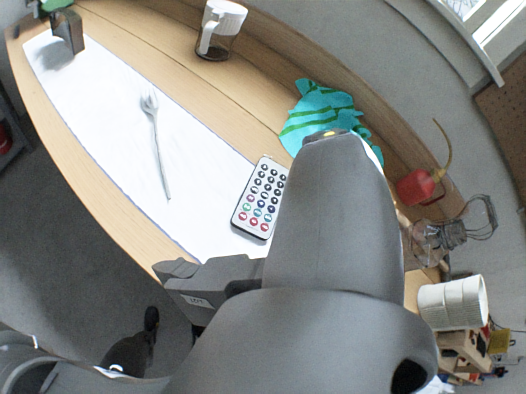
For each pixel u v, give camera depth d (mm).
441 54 311
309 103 448
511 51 163
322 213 53
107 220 211
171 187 262
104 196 220
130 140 262
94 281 753
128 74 304
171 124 299
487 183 416
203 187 280
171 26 415
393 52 384
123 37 339
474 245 565
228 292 70
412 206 476
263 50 502
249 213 281
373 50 410
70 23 184
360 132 452
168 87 327
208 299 73
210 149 308
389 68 420
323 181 60
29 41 214
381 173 66
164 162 271
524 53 136
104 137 246
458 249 630
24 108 771
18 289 492
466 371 678
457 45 262
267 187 307
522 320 495
